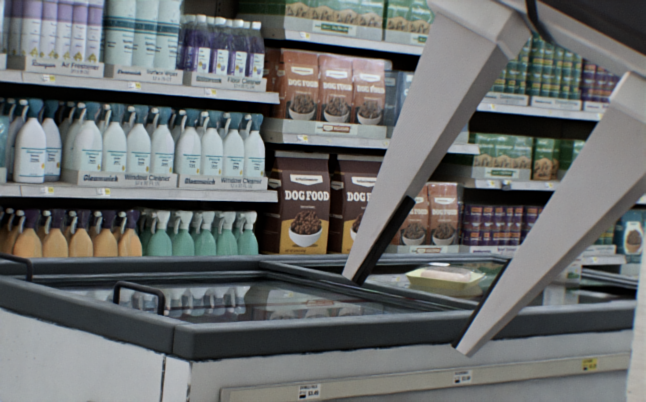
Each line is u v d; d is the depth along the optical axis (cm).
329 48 698.7
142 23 582.2
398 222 50.5
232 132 615.6
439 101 50.2
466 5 50.2
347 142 650.9
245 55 618.0
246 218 624.1
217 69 608.4
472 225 719.7
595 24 47.5
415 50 677.7
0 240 560.6
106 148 573.0
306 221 643.9
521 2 49.4
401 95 675.9
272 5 634.0
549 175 755.1
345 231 661.2
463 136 707.6
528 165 743.8
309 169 646.4
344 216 660.0
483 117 778.4
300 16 634.8
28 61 548.1
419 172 50.2
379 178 50.6
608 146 47.6
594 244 789.6
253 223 645.7
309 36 633.2
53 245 559.7
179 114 603.5
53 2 552.5
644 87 47.3
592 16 46.7
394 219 50.3
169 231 606.1
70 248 566.7
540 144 746.8
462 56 50.1
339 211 660.7
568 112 759.0
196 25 644.6
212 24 624.2
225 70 611.7
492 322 48.2
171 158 593.6
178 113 603.2
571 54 761.5
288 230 637.9
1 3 537.8
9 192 540.2
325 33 639.9
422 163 50.1
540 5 49.1
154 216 591.9
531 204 763.6
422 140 50.2
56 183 561.4
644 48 46.6
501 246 734.1
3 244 560.6
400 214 50.3
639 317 176.6
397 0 672.2
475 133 714.6
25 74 543.5
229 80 612.8
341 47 690.1
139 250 586.6
